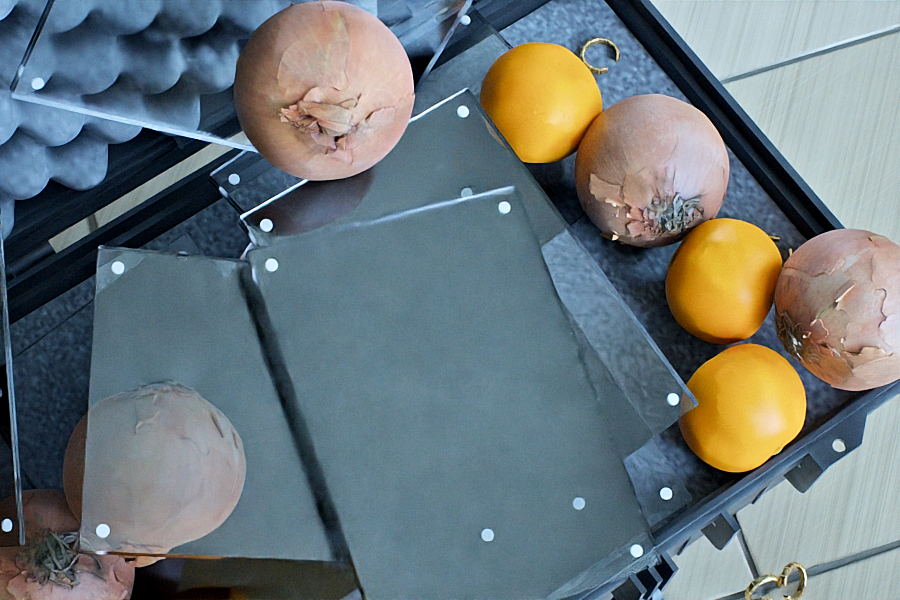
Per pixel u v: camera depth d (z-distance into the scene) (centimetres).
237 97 63.9
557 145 74.9
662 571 72.9
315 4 63.6
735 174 80.0
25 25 66.6
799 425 70.9
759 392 69.5
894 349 68.7
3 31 66.6
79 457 63.2
